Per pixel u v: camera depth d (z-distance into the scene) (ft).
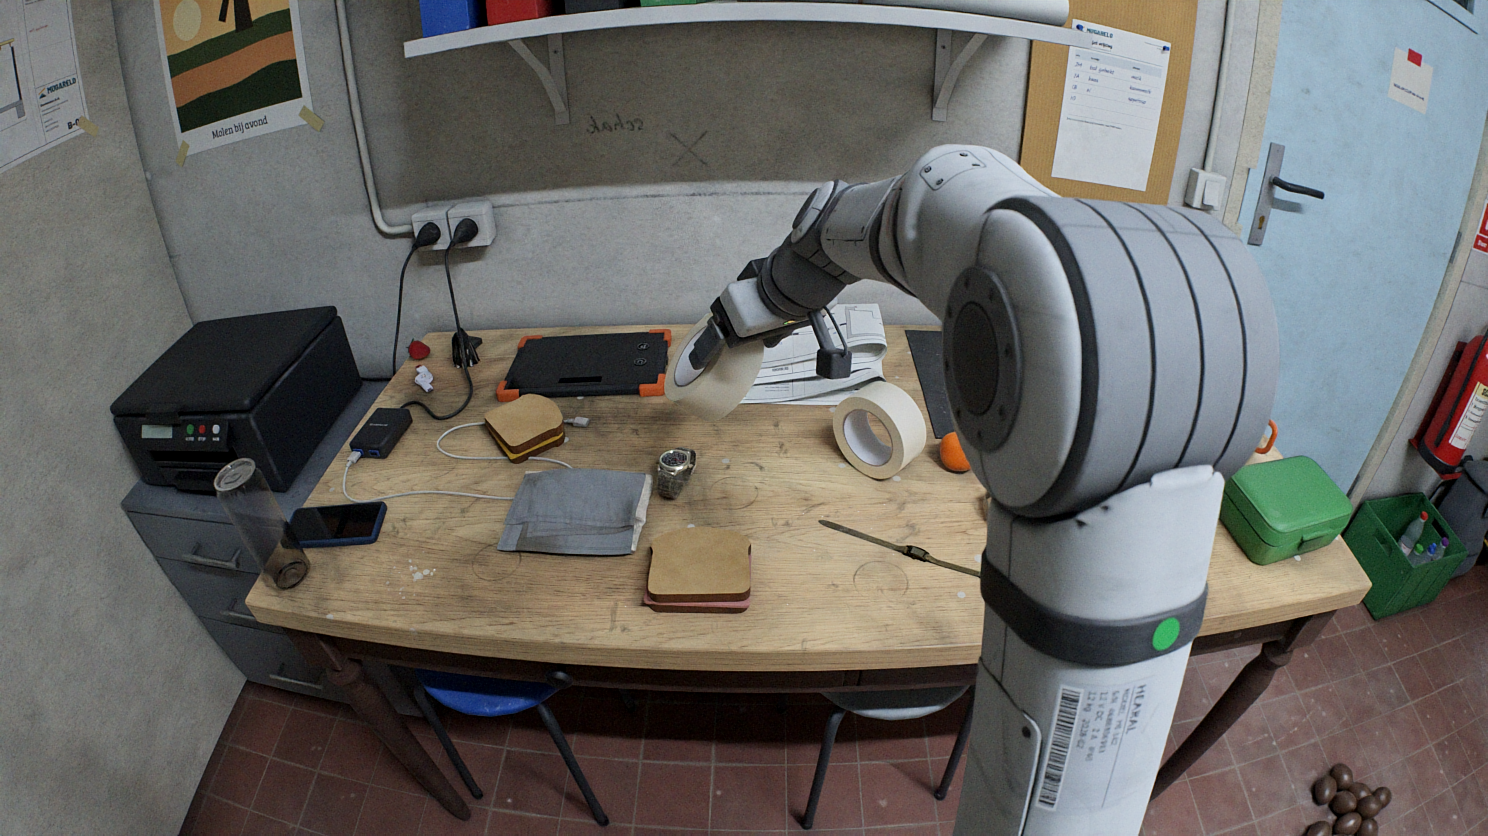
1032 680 0.641
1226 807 3.485
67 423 2.834
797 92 3.267
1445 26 2.310
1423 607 4.444
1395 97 2.772
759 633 2.253
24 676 2.211
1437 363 3.908
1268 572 2.269
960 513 2.696
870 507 2.746
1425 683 3.750
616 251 3.833
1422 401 4.165
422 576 2.449
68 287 2.774
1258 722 3.987
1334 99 2.914
